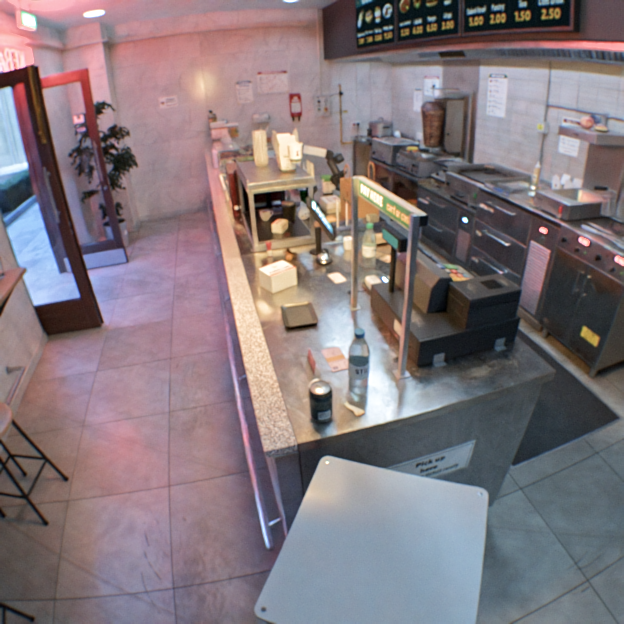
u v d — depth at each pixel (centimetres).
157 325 327.0
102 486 192.0
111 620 131.6
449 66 425.1
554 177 299.3
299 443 106.8
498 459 142.5
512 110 349.1
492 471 146.0
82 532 167.3
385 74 560.2
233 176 259.5
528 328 298.1
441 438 124.0
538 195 266.9
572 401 227.6
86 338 313.8
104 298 372.3
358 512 90.2
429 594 71.4
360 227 228.3
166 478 198.0
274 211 265.2
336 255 210.6
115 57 458.3
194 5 402.2
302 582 75.8
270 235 227.3
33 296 384.7
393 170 474.0
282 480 112.1
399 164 461.8
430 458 127.5
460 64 405.0
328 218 244.6
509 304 129.7
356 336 113.0
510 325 134.1
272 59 513.5
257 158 234.6
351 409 115.9
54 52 378.4
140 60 469.5
